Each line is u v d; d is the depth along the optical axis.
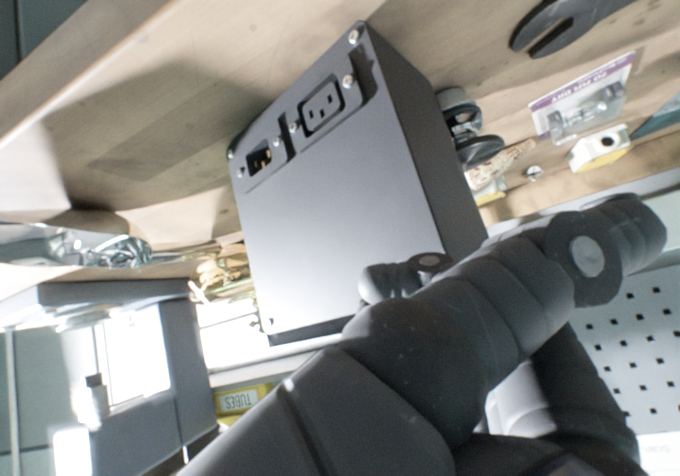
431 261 0.096
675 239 0.506
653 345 0.533
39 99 0.159
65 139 0.181
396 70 0.158
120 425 0.462
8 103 0.171
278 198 0.190
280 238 0.189
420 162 0.138
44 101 0.157
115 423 0.457
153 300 0.579
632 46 0.246
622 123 0.424
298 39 0.158
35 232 0.250
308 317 0.175
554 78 0.262
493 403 0.076
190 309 0.644
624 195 0.064
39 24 0.285
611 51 0.245
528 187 0.620
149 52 0.143
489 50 0.205
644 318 0.541
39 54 0.163
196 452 0.876
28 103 0.163
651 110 0.404
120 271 0.466
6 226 0.226
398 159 0.138
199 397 0.597
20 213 0.199
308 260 0.174
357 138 0.152
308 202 0.174
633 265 0.058
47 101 0.156
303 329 0.177
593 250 0.052
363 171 0.150
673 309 0.528
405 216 0.136
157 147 0.211
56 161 0.197
